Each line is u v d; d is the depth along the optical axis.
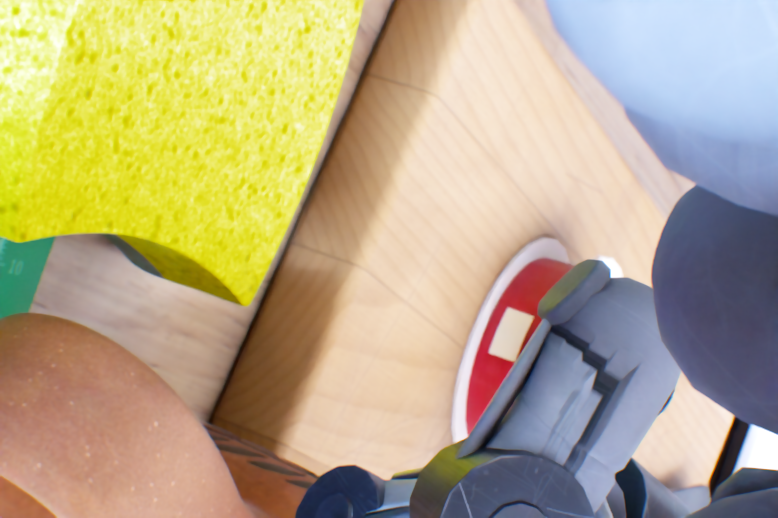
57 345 0.303
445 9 0.437
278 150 0.357
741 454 0.799
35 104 0.291
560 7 0.056
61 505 0.291
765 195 0.075
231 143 0.341
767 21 0.051
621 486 0.242
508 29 0.454
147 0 0.306
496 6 0.445
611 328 0.202
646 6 0.053
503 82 0.461
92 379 0.300
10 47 0.294
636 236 0.579
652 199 0.586
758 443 0.799
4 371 0.301
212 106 0.332
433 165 0.441
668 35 0.053
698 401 0.693
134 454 0.299
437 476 0.206
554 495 0.200
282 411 0.421
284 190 0.364
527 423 0.204
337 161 0.435
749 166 0.074
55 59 0.290
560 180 0.512
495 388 0.492
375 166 0.431
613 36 0.054
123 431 0.299
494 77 0.456
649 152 0.628
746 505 0.098
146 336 0.395
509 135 0.474
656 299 0.093
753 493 0.100
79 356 0.302
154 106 0.317
